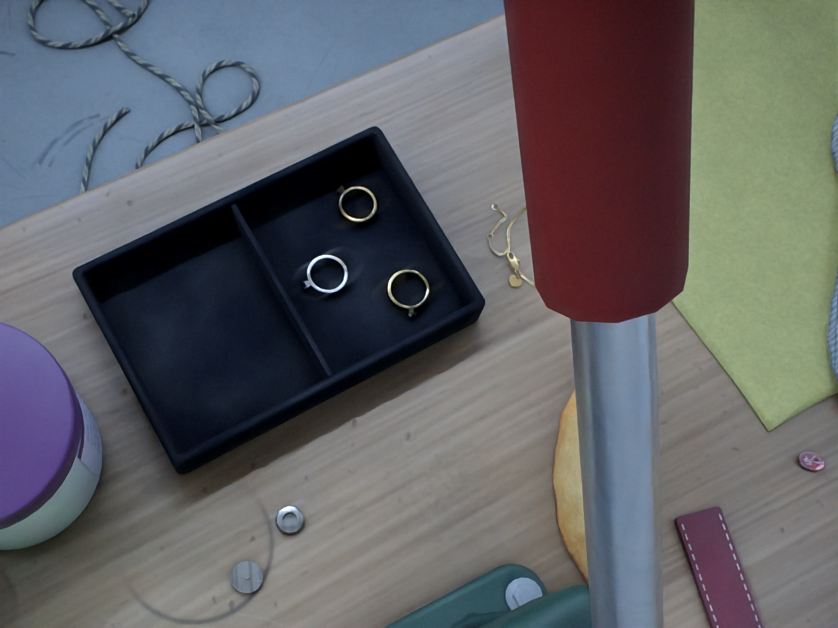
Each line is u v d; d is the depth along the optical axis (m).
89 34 1.526
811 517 0.486
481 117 0.524
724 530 0.479
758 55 0.542
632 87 0.130
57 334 0.483
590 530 0.206
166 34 1.534
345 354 0.485
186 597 0.459
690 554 0.475
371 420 0.483
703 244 0.515
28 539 0.441
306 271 0.493
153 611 0.456
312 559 0.467
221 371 0.479
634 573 0.209
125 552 0.462
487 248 0.507
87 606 0.456
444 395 0.489
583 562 0.466
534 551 0.474
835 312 0.507
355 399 0.485
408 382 0.489
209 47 1.534
